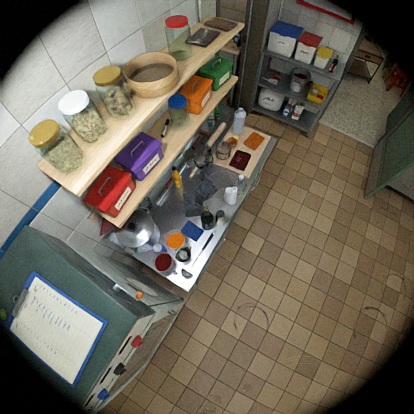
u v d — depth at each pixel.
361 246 2.176
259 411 1.600
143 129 1.118
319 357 1.768
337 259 2.130
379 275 2.043
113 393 0.851
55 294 0.593
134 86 0.742
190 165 1.581
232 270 2.114
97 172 0.662
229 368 1.763
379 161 2.358
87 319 0.566
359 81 3.306
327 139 2.766
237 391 1.682
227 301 1.999
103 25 0.621
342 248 2.175
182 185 1.513
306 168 2.582
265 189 2.473
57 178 0.647
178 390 1.692
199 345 1.847
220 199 1.464
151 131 1.153
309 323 1.895
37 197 0.735
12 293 0.594
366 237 2.214
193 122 1.173
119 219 0.949
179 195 1.482
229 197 1.353
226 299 2.006
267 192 2.457
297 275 2.080
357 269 2.083
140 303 0.741
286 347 1.819
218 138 1.679
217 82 1.222
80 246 1.101
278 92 2.465
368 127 2.864
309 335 1.852
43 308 0.576
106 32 0.648
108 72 0.621
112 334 0.555
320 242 2.208
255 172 1.546
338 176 2.531
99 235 1.217
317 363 1.747
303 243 2.209
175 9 0.851
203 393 1.680
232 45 2.280
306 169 2.576
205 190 1.467
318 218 2.317
